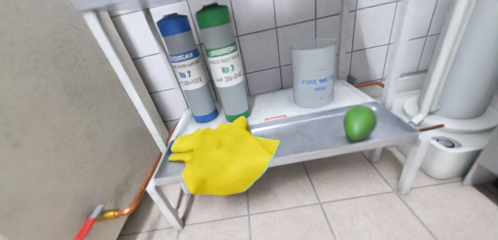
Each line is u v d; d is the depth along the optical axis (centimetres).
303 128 52.4
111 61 41.1
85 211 42.8
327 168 63.2
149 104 77.2
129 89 44.6
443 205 47.0
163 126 85.2
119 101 60.3
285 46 75.1
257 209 55.7
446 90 60.0
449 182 51.6
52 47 42.4
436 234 42.3
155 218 59.8
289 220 51.2
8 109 32.8
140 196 46.1
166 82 80.4
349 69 81.5
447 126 61.3
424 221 44.9
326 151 41.4
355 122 41.8
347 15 62.8
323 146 45.0
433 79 56.0
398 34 42.1
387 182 55.1
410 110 71.3
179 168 48.3
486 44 50.0
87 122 47.6
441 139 59.7
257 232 50.2
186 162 48.6
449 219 44.2
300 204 54.4
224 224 53.8
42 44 40.4
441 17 72.4
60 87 42.5
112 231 48.8
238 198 60.1
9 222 30.3
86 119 47.5
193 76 57.7
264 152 42.7
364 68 81.5
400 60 44.3
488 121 59.2
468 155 47.0
